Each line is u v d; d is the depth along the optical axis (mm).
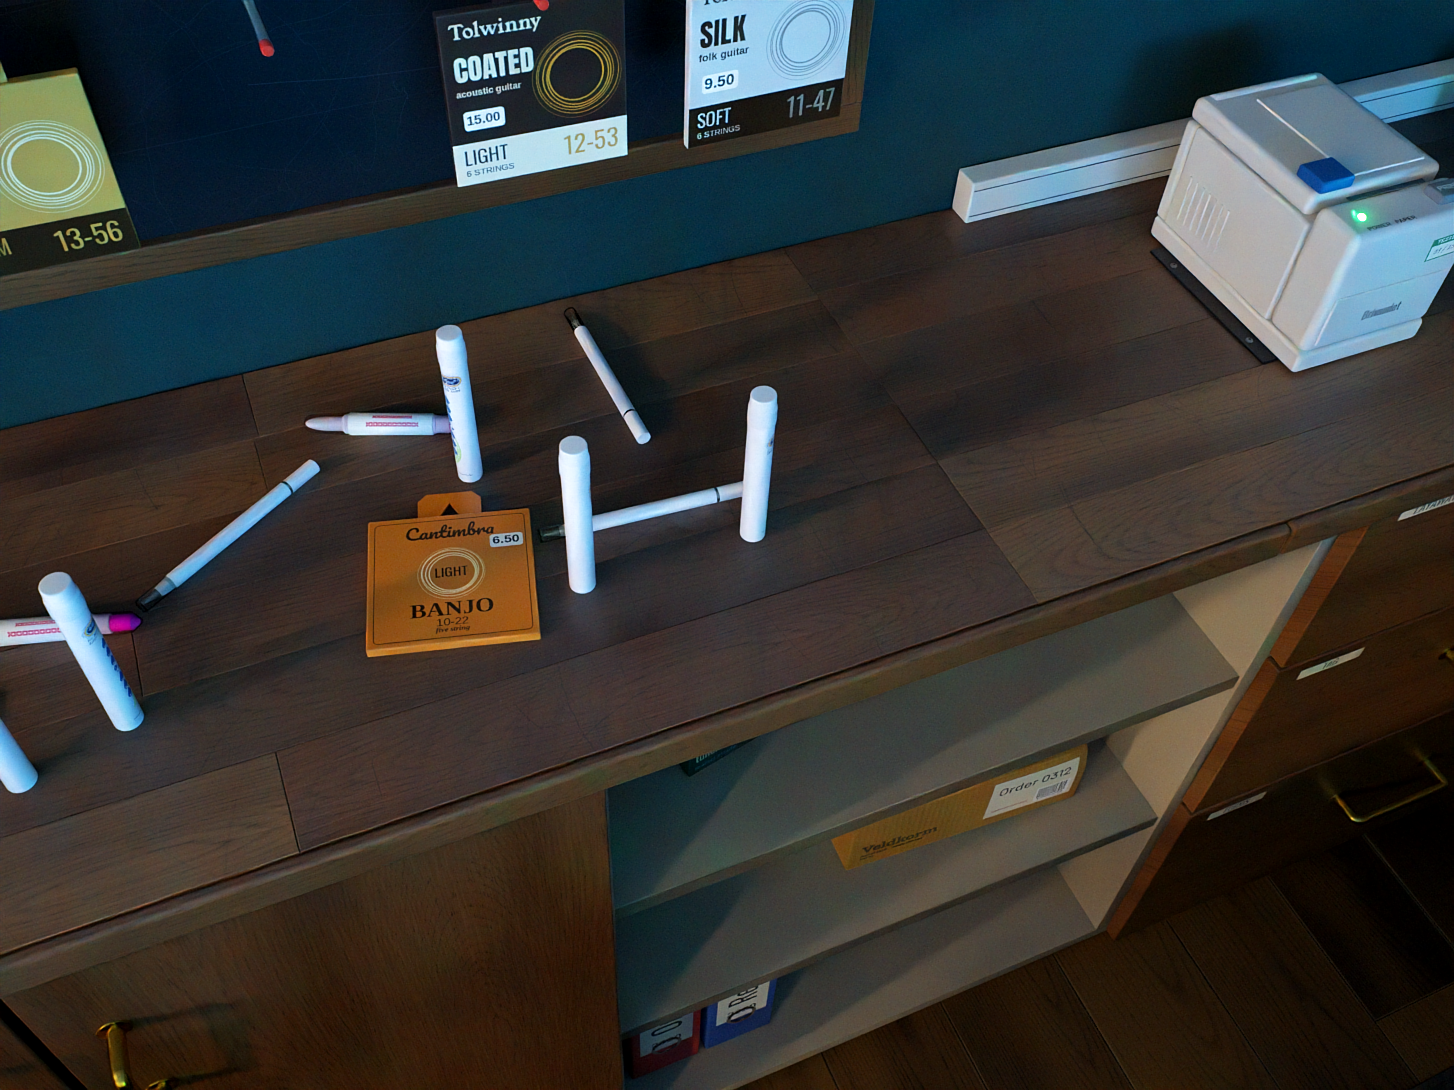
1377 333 1021
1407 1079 1566
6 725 772
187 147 815
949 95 1054
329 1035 908
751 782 1074
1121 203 1157
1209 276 1069
